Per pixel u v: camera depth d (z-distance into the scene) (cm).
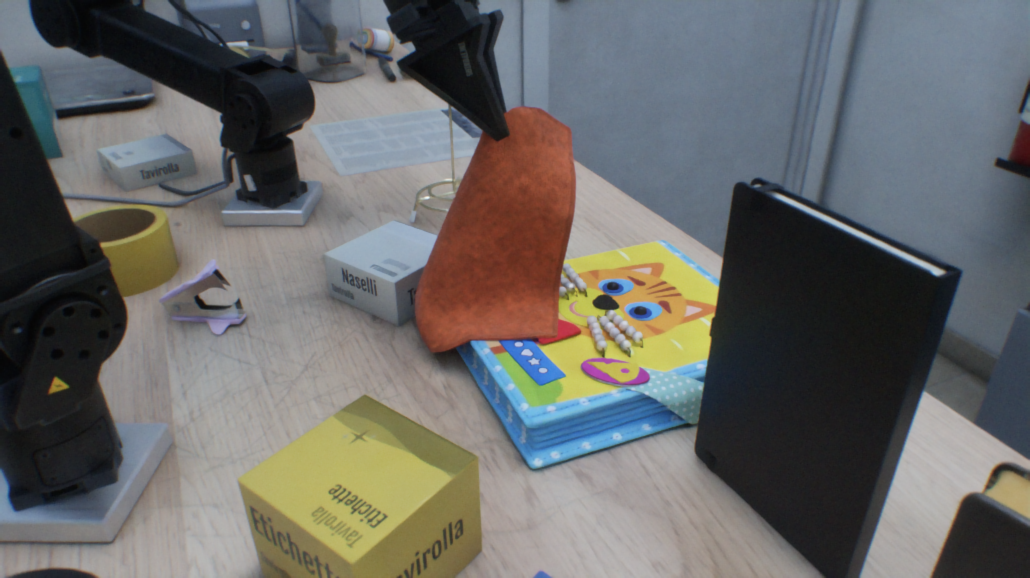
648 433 49.6
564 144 54.1
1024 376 147.7
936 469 46.9
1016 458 47.7
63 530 41.9
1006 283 191.2
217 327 61.2
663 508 44.4
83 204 84.1
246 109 71.9
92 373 40.5
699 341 53.6
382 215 80.8
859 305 33.6
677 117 210.2
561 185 52.8
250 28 130.3
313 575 35.8
